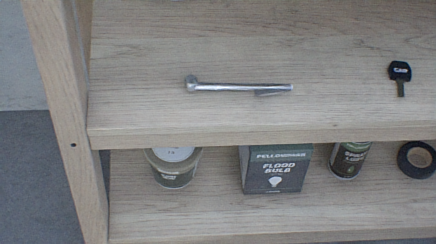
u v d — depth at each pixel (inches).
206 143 35.53
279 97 35.16
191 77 34.70
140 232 44.52
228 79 35.65
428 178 48.05
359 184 47.47
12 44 49.42
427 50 37.55
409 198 47.05
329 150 48.95
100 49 36.35
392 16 38.89
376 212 46.29
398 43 37.73
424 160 48.90
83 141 34.28
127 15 37.84
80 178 37.32
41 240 49.72
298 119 34.43
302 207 46.21
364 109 35.01
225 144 35.74
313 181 47.41
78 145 34.55
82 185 37.97
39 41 27.87
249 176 44.45
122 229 44.57
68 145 34.49
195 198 46.16
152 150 43.93
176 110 34.34
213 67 36.06
